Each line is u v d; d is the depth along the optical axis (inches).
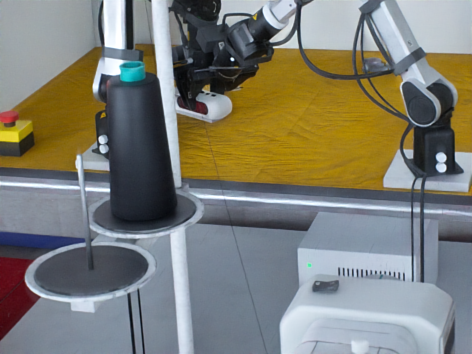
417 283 54.88
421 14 124.68
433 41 125.30
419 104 93.75
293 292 121.99
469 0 122.86
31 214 155.14
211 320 117.79
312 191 96.70
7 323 139.04
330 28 127.79
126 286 51.22
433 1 123.88
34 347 114.99
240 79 108.42
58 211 153.89
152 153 55.82
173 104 59.73
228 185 98.53
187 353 64.24
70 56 128.38
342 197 96.22
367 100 113.73
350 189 95.76
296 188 96.99
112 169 56.53
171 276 126.54
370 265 111.30
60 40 125.95
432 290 54.37
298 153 102.83
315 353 50.54
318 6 127.33
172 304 121.10
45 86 122.59
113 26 100.07
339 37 127.86
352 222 116.98
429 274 117.92
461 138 103.89
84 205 51.66
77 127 111.41
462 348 110.70
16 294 145.29
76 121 112.86
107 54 100.89
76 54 129.72
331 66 123.42
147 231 55.92
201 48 108.60
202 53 108.79
